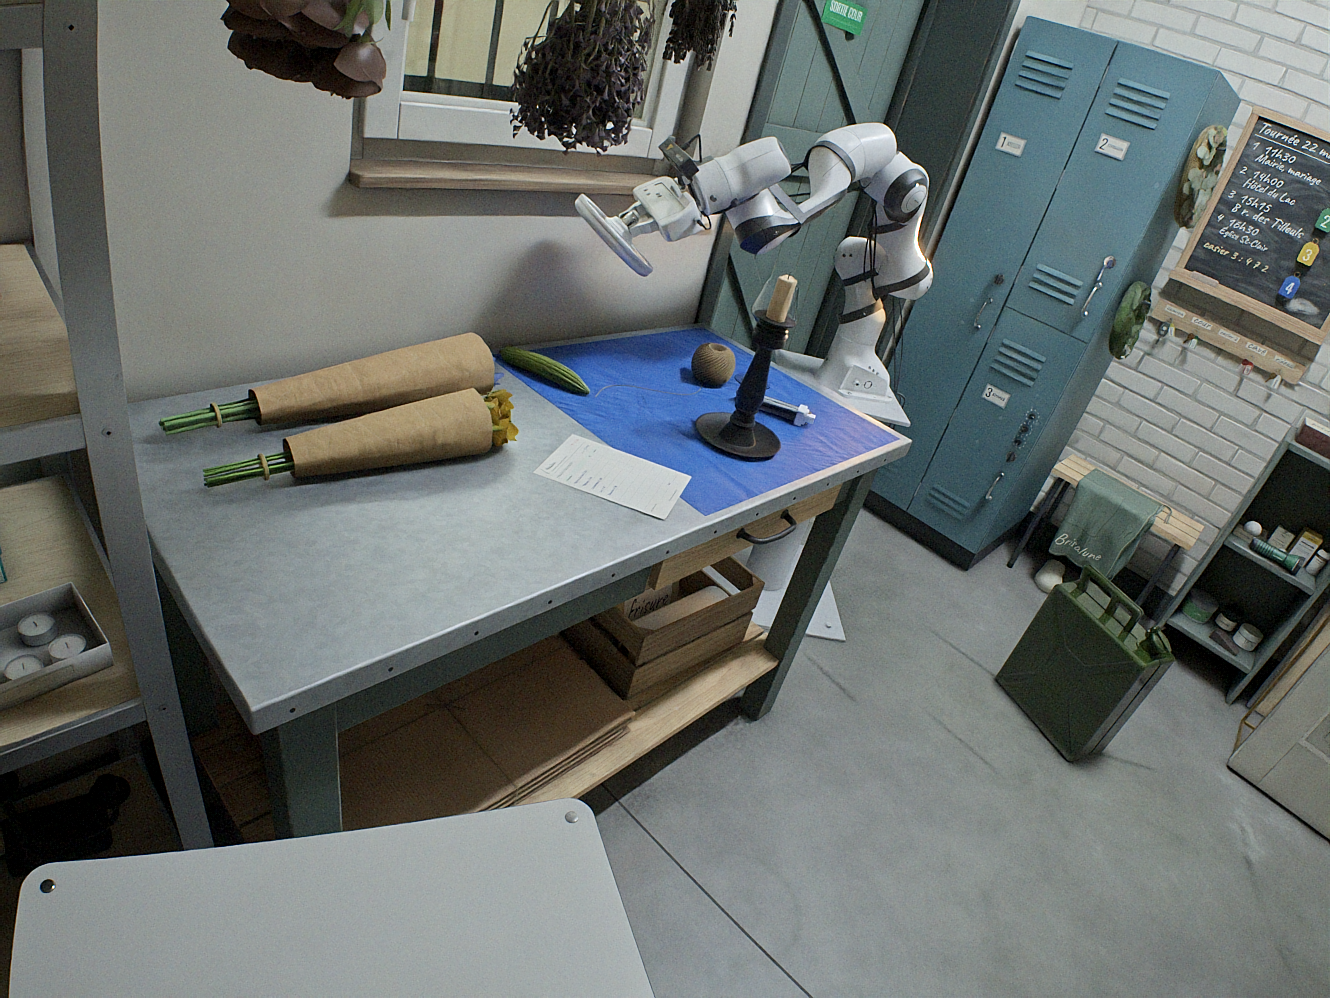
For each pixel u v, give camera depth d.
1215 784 2.170
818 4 1.946
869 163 1.512
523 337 1.525
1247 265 2.390
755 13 1.488
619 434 1.289
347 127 1.062
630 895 1.496
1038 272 2.374
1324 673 1.994
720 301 2.381
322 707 0.786
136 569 0.667
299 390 1.047
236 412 1.010
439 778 1.298
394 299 1.274
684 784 1.754
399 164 1.188
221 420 0.995
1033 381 2.474
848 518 1.640
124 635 0.806
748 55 1.540
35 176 0.810
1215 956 1.648
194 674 1.233
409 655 0.797
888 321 2.678
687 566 1.215
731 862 1.613
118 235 0.917
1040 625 2.192
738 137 1.653
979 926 1.608
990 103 2.375
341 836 0.576
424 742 1.351
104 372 0.562
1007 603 2.742
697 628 1.659
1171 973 1.590
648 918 1.464
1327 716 2.015
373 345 1.292
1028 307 2.424
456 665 0.943
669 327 1.794
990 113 2.338
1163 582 2.852
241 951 0.484
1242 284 2.416
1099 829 1.924
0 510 0.903
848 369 2.016
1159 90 2.001
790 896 1.576
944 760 2.014
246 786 1.250
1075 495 2.711
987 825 1.857
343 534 0.910
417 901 0.550
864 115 2.358
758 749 1.895
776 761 1.877
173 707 0.775
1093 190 2.199
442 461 1.093
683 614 1.712
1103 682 2.008
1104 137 2.134
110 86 0.819
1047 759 2.106
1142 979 1.565
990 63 2.218
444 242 1.284
